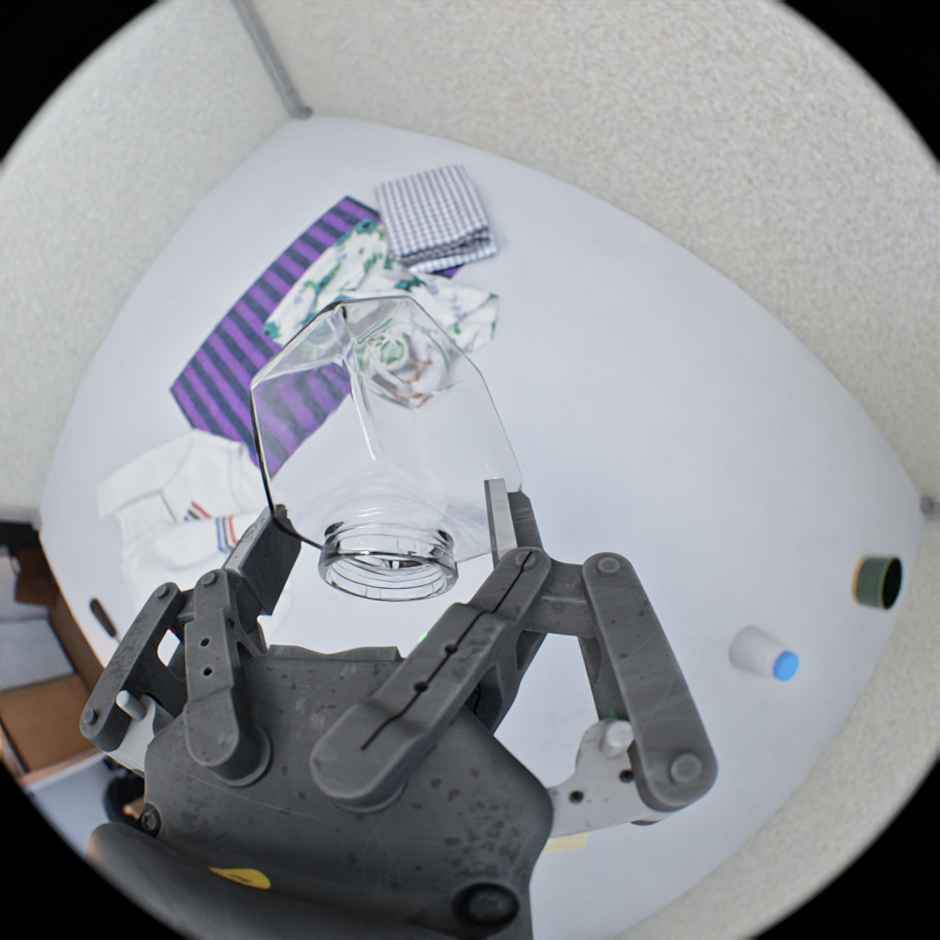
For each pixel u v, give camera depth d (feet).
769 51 0.393
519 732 1.374
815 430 1.443
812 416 1.455
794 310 1.399
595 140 1.348
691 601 1.400
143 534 1.581
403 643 1.469
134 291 1.922
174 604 0.273
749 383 1.507
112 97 0.695
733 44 0.468
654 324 1.580
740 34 0.405
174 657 0.279
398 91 1.565
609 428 1.531
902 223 0.515
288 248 1.785
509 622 0.220
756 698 1.282
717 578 1.402
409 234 1.493
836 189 0.692
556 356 1.590
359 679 0.208
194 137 1.506
